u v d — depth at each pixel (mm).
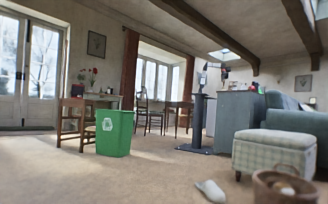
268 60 5848
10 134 2442
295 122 1537
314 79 4935
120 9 3540
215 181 1273
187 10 3222
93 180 1143
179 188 1117
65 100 1876
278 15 3381
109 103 3737
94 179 1159
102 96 3109
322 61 4823
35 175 1154
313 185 816
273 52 5303
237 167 1270
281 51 5181
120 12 3652
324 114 1413
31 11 2785
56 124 3312
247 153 1220
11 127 2741
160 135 3442
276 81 5663
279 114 1633
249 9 3252
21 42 2889
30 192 934
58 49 3266
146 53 5106
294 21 3168
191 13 3310
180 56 5226
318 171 1703
